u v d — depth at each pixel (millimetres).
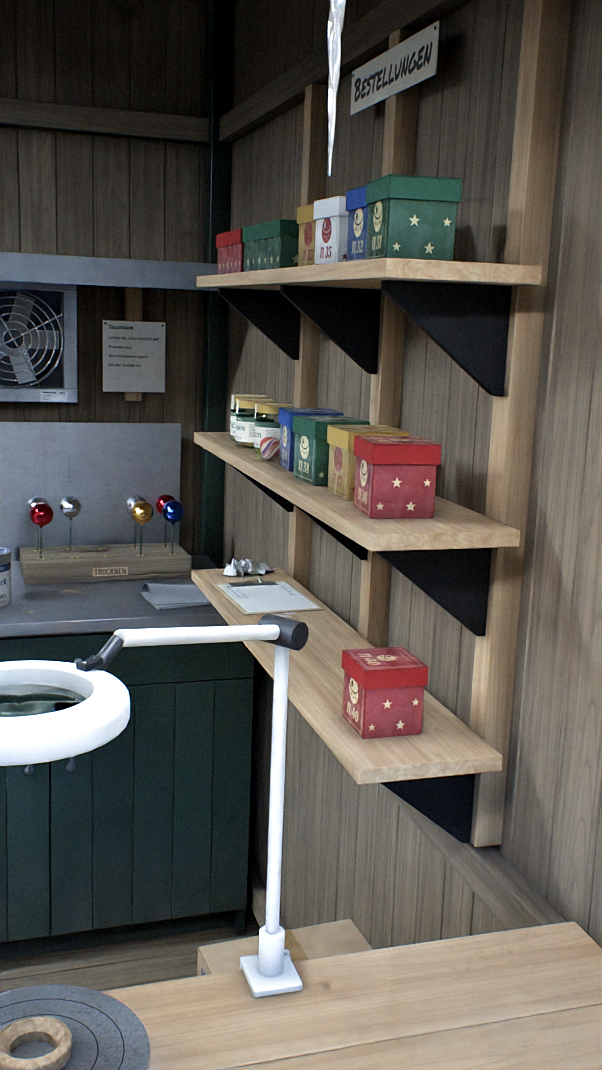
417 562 1386
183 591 2612
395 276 1224
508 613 1425
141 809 2557
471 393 1548
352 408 2029
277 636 996
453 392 1606
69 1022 877
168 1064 955
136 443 2971
